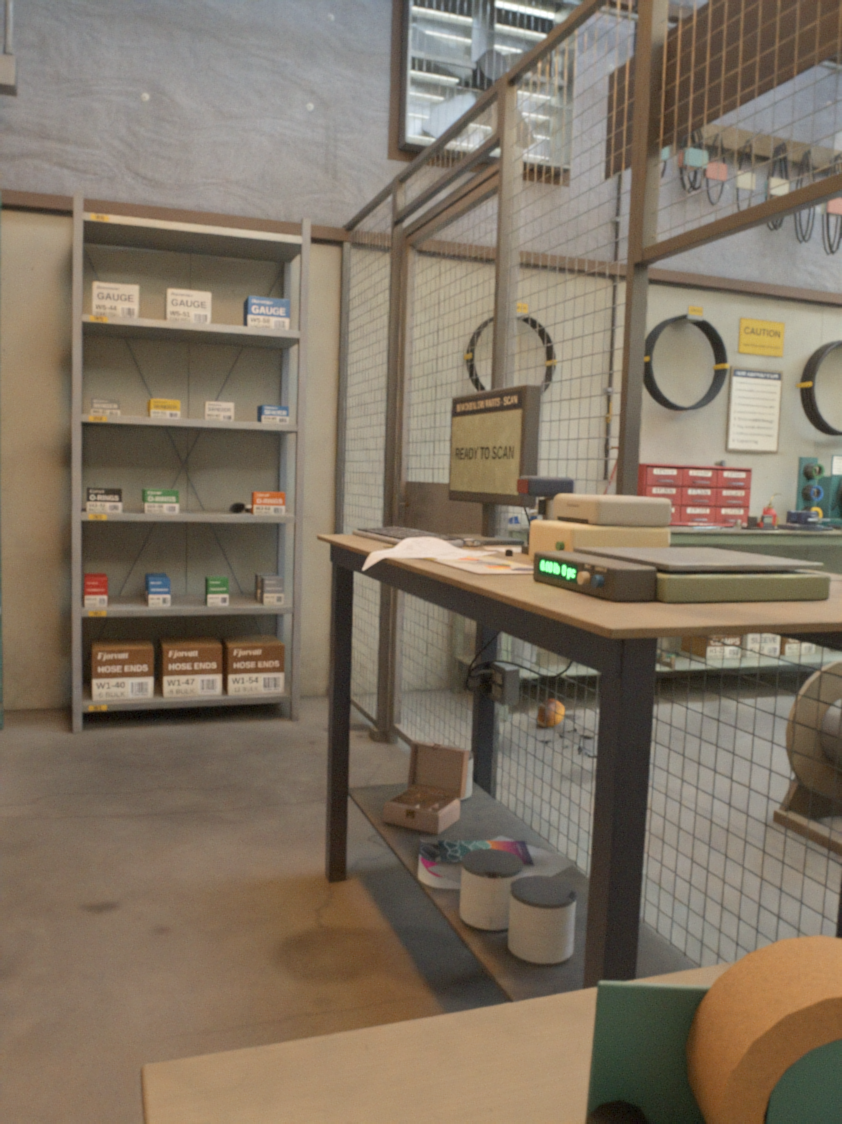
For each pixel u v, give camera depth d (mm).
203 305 3862
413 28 4489
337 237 4344
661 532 1766
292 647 4082
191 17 4076
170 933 2191
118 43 3999
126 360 4132
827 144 5294
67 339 4040
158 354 4175
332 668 2456
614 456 5017
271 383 4360
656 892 2502
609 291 4907
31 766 3362
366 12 4337
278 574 4407
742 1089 370
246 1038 1791
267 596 4069
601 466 4997
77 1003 1884
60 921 2224
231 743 3744
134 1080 1650
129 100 4042
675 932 2278
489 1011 546
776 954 405
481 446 2366
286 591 4485
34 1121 1530
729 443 5244
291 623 4509
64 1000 1892
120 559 4210
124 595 4232
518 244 2732
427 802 2319
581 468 4957
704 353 5145
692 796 3287
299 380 3963
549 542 1785
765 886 2556
